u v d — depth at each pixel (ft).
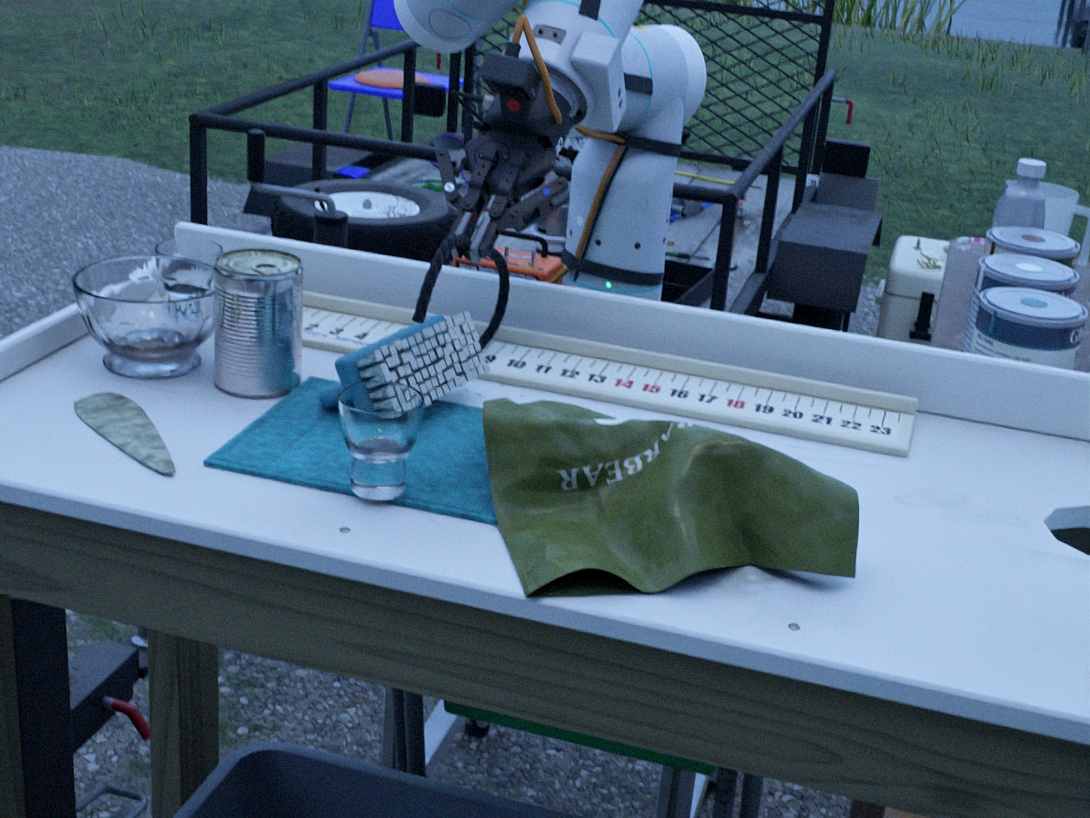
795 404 4.367
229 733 7.666
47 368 4.250
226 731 7.680
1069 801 3.121
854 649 3.169
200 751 5.545
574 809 7.314
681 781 6.145
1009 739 3.111
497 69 4.193
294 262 4.174
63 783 5.828
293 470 3.725
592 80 4.443
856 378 4.474
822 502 3.406
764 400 4.377
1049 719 3.012
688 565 3.315
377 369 3.901
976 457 4.177
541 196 4.310
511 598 3.282
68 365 4.282
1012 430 4.384
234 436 3.885
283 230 10.270
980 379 4.366
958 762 3.164
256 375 4.132
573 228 5.969
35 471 3.643
